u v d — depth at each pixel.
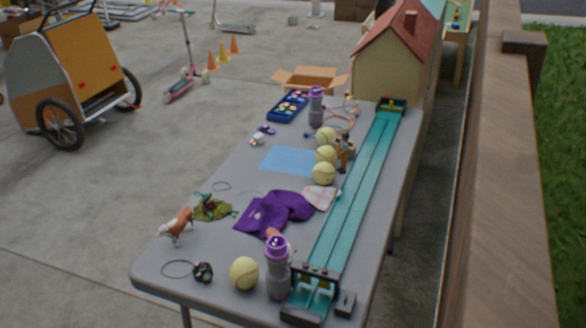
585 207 2.497
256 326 1.103
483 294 0.483
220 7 6.507
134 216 2.617
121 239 2.458
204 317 2.006
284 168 1.633
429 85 2.649
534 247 0.537
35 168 3.100
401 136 1.788
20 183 2.955
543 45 1.024
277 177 1.588
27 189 2.894
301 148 1.744
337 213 1.405
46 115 3.192
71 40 3.126
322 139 1.705
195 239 1.341
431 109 3.254
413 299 2.038
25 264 2.330
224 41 5.213
